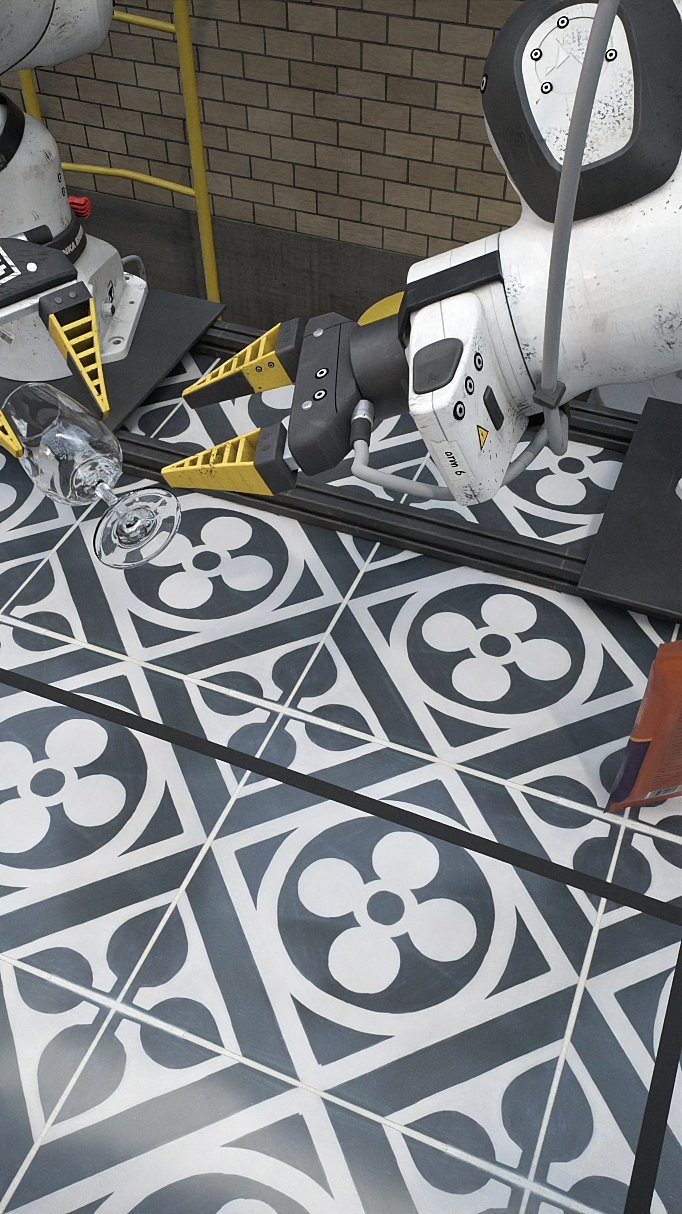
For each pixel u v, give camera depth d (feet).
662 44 1.502
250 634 3.051
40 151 3.288
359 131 6.983
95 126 7.739
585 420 3.564
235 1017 2.297
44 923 2.451
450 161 6.881
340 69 6.759
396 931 2.427
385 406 1.783
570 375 1.645
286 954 2.393
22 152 3.241
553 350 1.533
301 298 8.022
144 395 3.647
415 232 7.312
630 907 2.463
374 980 2.350
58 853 2.574
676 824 2.612
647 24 1.497
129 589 3.179
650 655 2.983
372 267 7.604
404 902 2.476
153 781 2.711
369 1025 2.283
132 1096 2.190
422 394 1.552
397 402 1.775
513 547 3.142
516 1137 2.130
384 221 7.347
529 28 1.552
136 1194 2.068
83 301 2.074
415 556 3.264
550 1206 2.048
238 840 2.592
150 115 7.503
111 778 2.719
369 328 1.771
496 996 2.323
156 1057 2.242
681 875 2.518
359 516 3.256
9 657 3.001
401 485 1.678
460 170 6.895
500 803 2.657
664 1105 2.169
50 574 3.226
